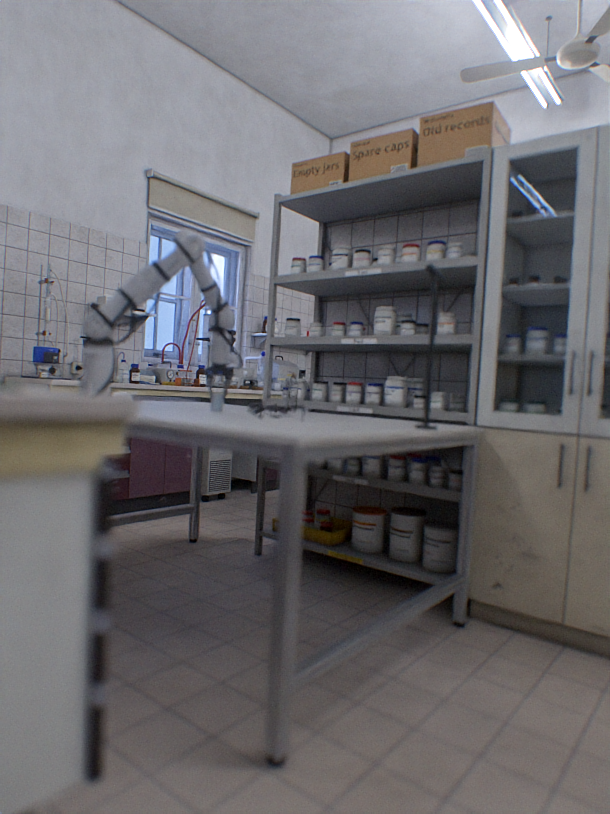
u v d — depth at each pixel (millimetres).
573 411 2104
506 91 5132
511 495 2245
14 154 3691
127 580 2592
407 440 1772
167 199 4656
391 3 4049
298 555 1363
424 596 1990
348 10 4158
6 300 3716
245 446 1439
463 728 1568
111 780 1277
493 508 2290
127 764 1337
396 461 2655
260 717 1571
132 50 4321
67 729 910
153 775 1304
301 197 2937
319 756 1413
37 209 3841
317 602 2466
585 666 1979
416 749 1463
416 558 2683
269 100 5557
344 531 2954
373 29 4365
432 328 1919
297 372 5529
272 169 5661
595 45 3174
